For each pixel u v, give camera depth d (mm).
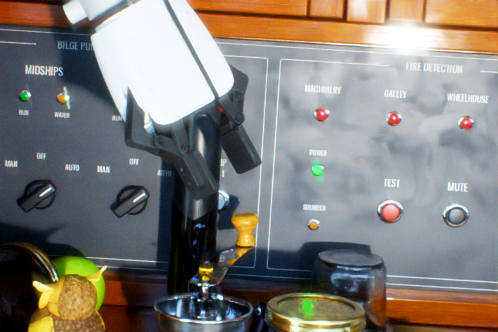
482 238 1401
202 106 1164
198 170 1118
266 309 1223
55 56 1369
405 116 1378
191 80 1122
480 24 1313
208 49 1143
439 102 1375
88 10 1117
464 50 1317
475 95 1373
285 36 1315
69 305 1148
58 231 1404
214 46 1150
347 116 1378
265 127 1381
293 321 1115
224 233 1403
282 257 1407
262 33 1315
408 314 1402
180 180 1317
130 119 1099
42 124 1383
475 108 1376
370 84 1372
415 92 1373
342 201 1395
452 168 1388
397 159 1386
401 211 1394
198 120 1301
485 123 1379
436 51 1365
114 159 1389
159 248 1406
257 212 1398
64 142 1386
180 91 1113
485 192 1392
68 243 1406
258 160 1151
